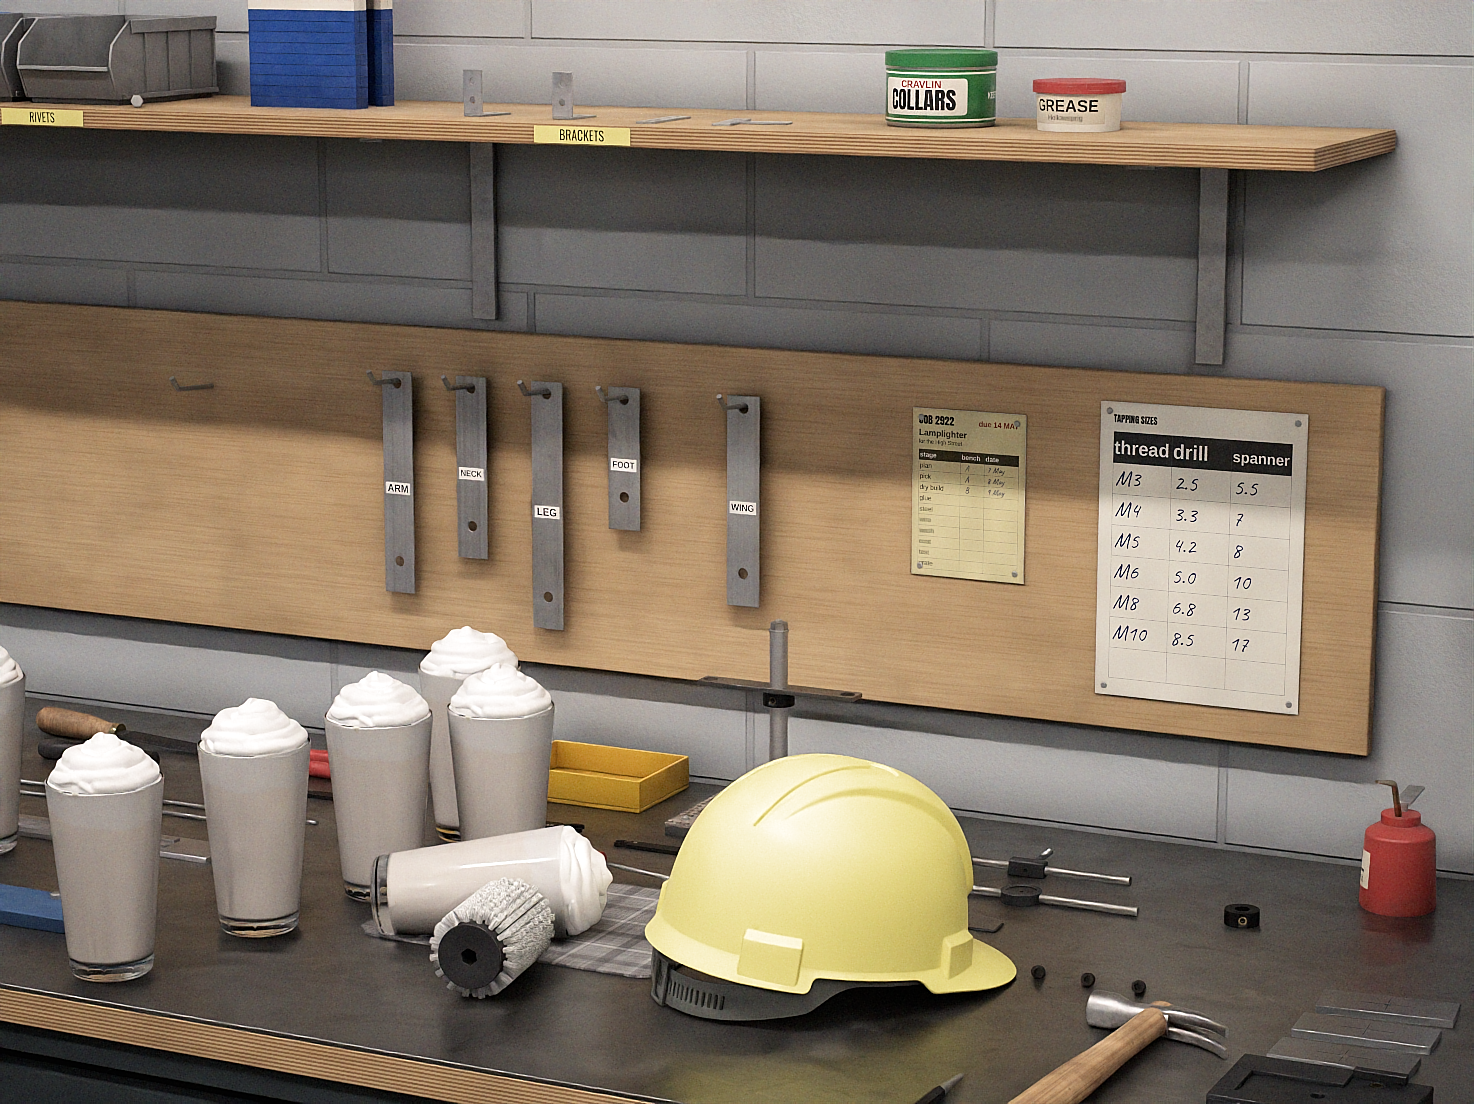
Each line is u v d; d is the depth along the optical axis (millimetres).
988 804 2906
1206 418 2732
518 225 3012
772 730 2854
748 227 2910
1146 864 2766
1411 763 2729
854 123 2706
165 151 3168
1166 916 2623
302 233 3116
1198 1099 2221
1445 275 2645
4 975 2479
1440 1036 2338
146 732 3208
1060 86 2595
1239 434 2721
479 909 2423
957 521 2847
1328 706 2731
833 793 2381
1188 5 2699
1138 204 2748
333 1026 2366
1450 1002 2417
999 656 2854
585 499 3008
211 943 2555
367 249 3087
